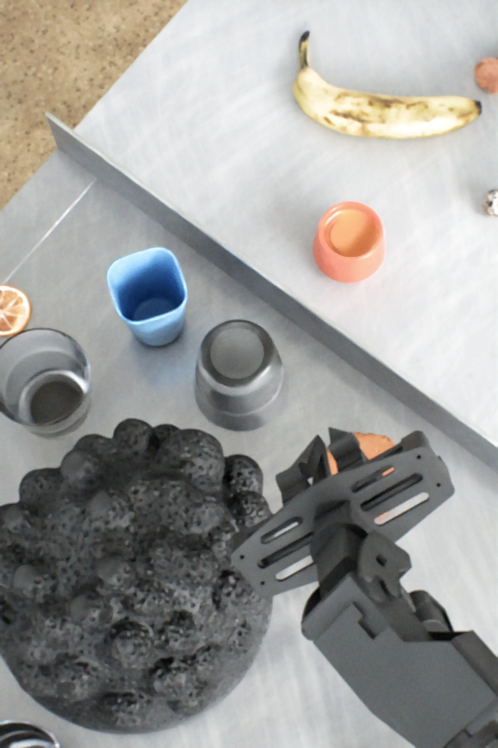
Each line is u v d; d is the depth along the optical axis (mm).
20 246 1356
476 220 1351
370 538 867
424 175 1366
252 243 1352
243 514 1131
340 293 1335
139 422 1149
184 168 1375
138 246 1354
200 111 1391
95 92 2395
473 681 782
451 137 1376
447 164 1368
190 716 1210
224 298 1337
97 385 1317
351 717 1229
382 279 1338
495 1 1414
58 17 2435
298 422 1302
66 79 2403
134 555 1075
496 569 1260
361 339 1322
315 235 1314
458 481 1283
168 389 1314
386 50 1403
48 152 2367
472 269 1338
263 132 1383
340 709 1231
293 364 1317
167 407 1310
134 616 1072
